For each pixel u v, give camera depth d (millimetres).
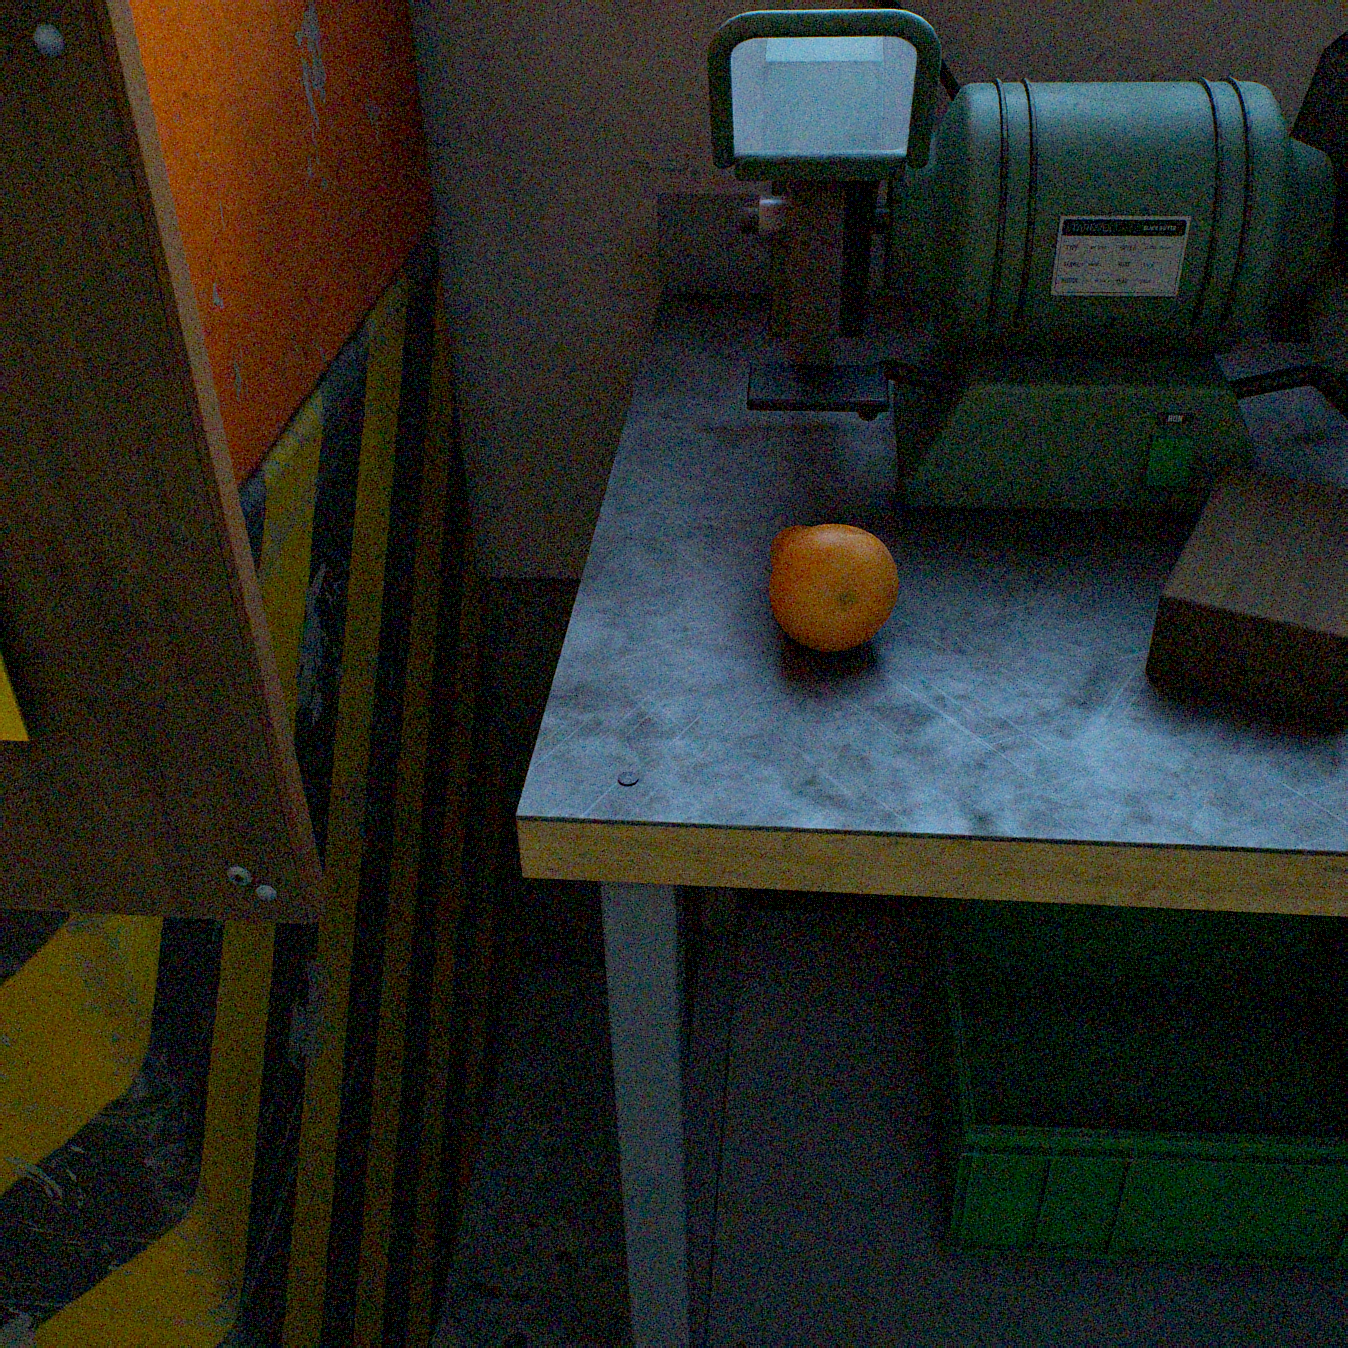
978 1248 1240
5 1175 814
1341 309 880
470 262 1284
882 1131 1359
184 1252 841
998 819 658
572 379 1339
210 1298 869
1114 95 811
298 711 953
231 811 607
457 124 1215
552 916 1748
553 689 753
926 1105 1381
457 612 1380
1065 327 840
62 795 612
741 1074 1419
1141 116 797
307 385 949
